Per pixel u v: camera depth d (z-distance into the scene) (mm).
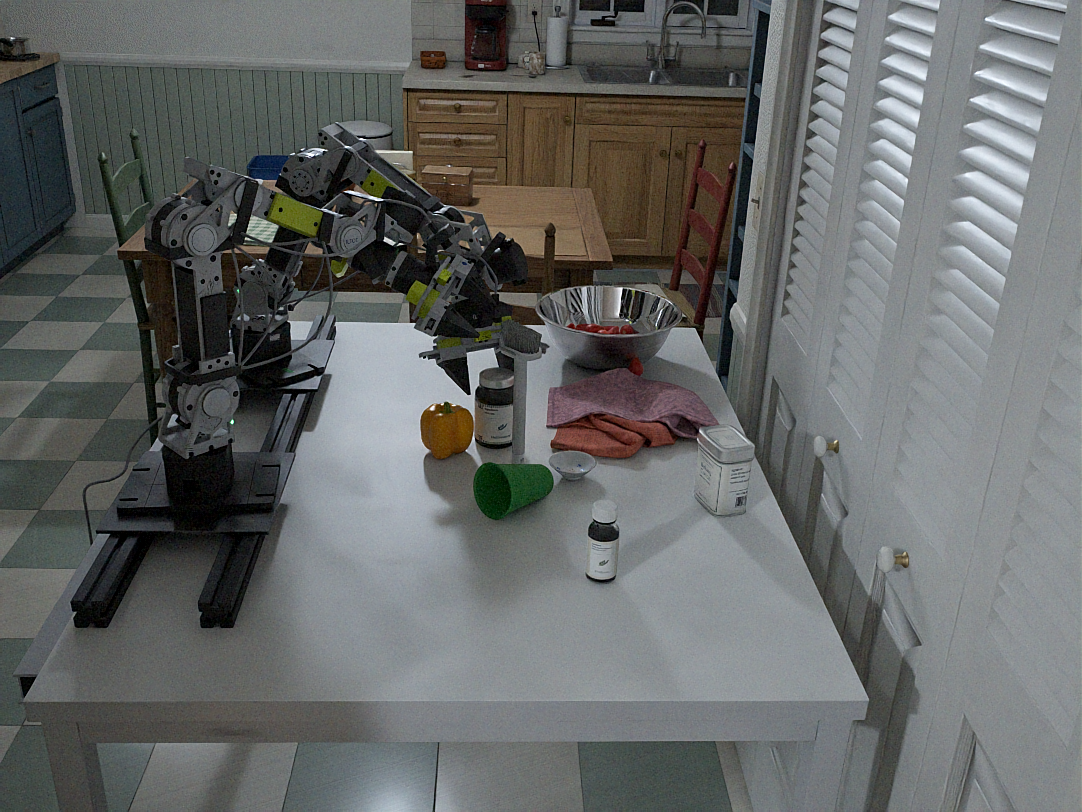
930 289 1370
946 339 1319
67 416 3774
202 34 5413
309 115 5599
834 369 1754
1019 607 1127
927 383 1394
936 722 1323
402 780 2286
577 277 3176
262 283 1872
